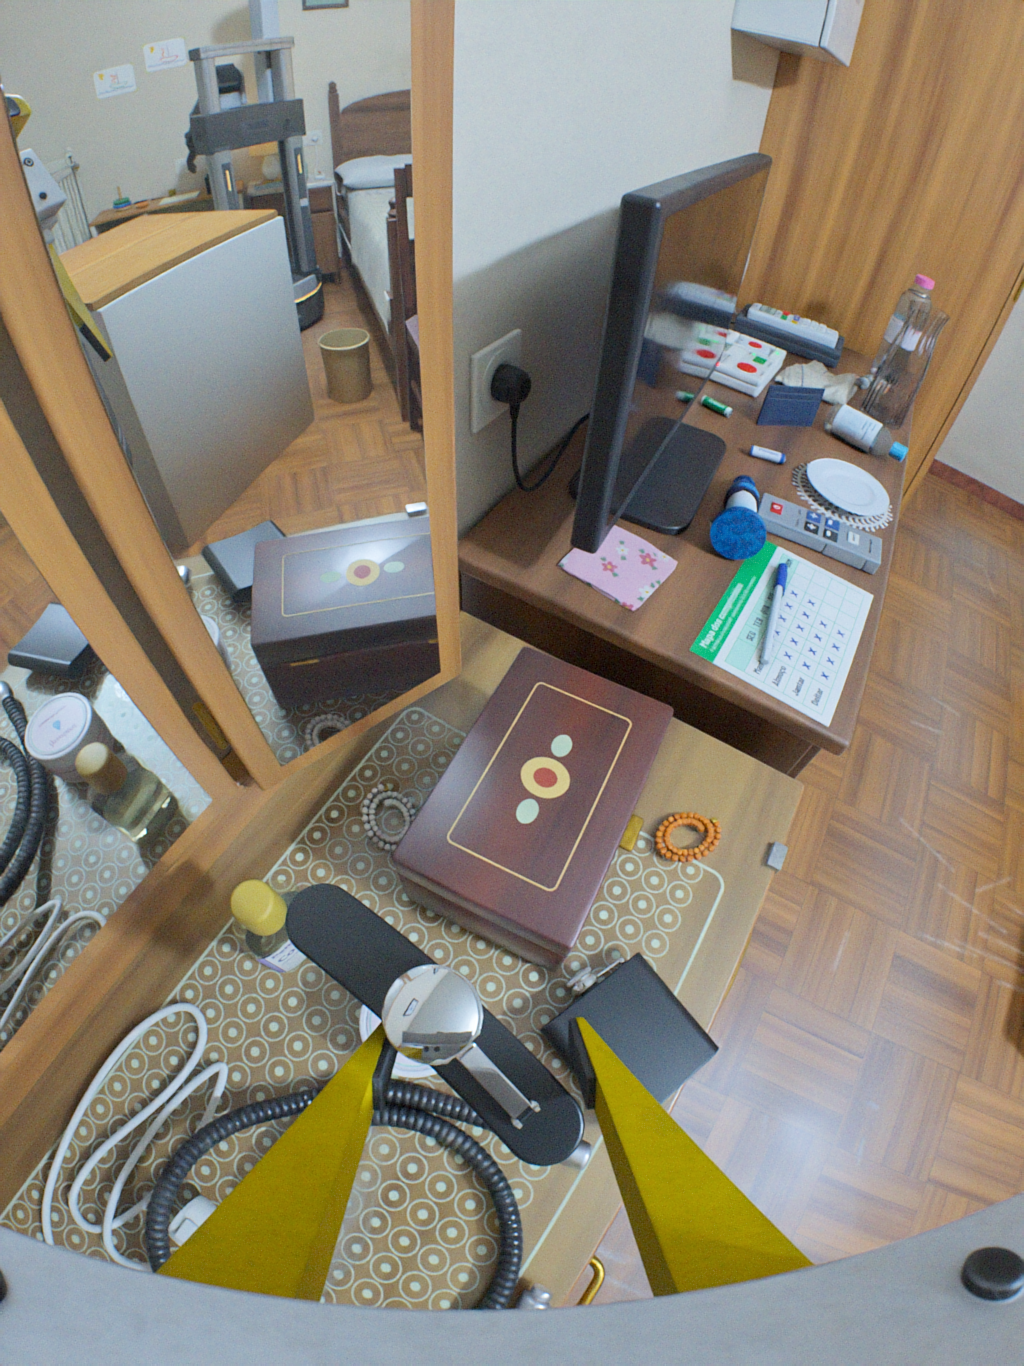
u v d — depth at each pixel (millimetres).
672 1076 368
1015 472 2036
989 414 1956
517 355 563
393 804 495
